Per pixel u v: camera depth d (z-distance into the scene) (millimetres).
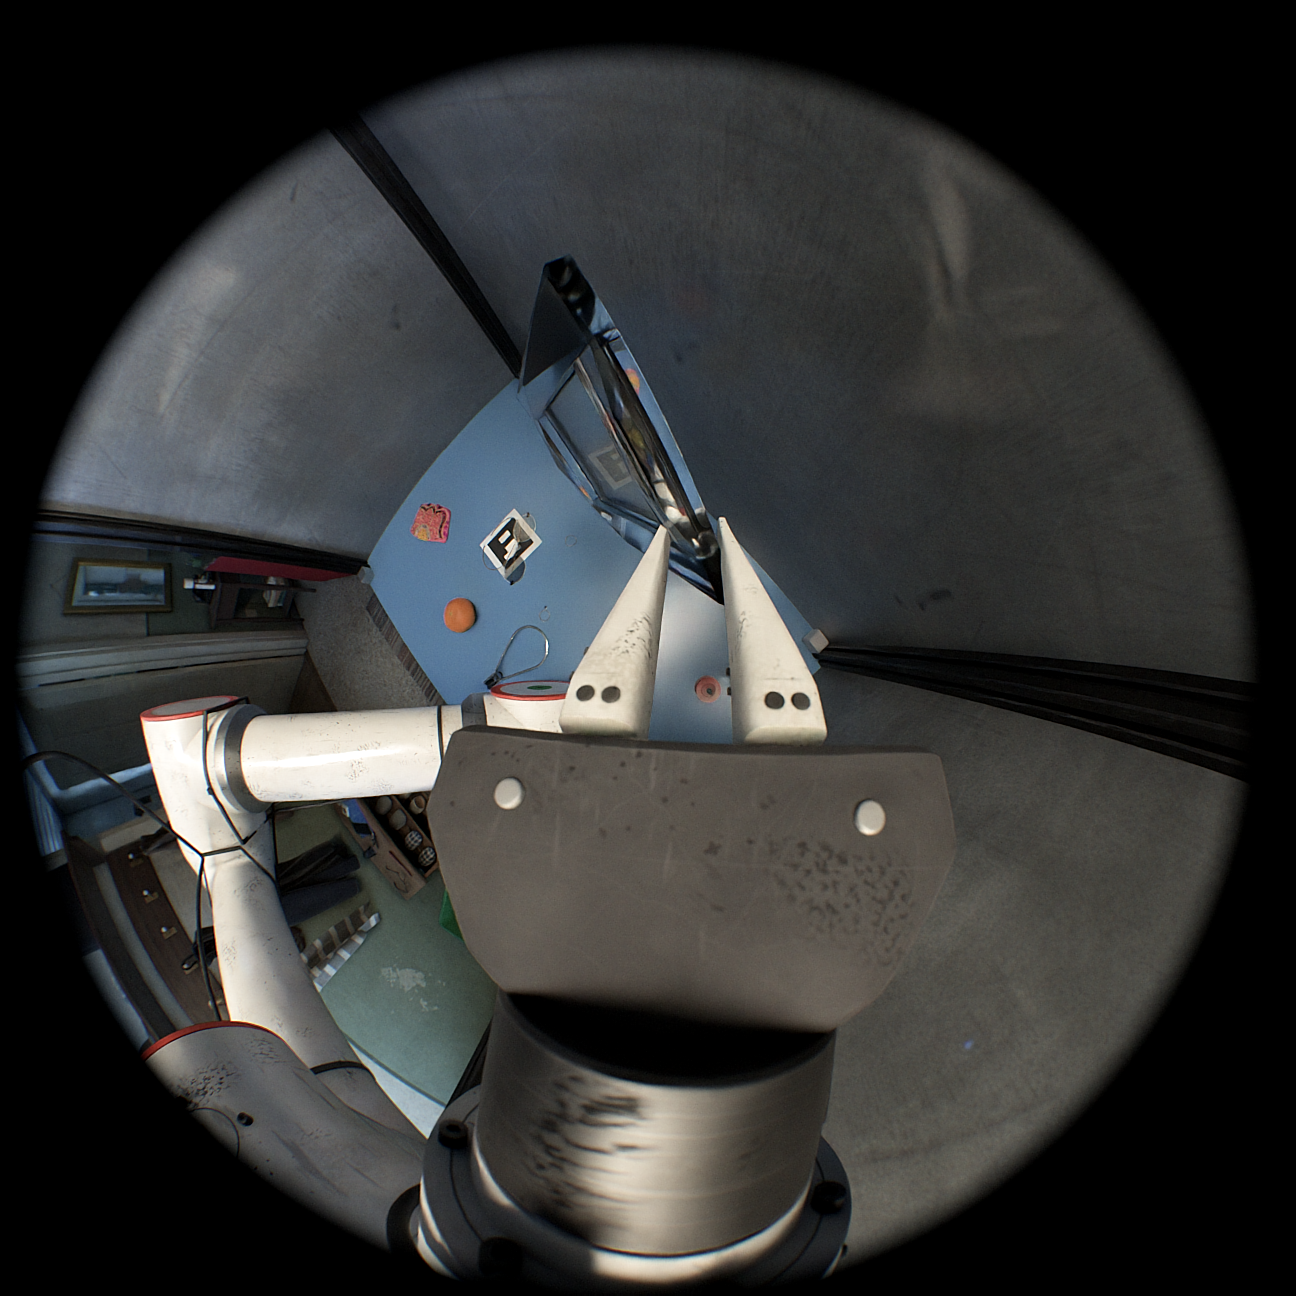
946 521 124
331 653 1545
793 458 209
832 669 425
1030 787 86
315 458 286
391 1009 647
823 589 340
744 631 79
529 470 486
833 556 272
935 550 148
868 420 122
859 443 142
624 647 78
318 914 683
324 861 832
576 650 513
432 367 324
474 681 544
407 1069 461
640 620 85
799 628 465
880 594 243
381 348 230
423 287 188
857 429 134
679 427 306
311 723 196
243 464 179
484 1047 159
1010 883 66
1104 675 53
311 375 179
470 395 432
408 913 1095
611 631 83
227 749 126
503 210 83
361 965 707
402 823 1266
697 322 145
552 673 522
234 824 131
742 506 355
